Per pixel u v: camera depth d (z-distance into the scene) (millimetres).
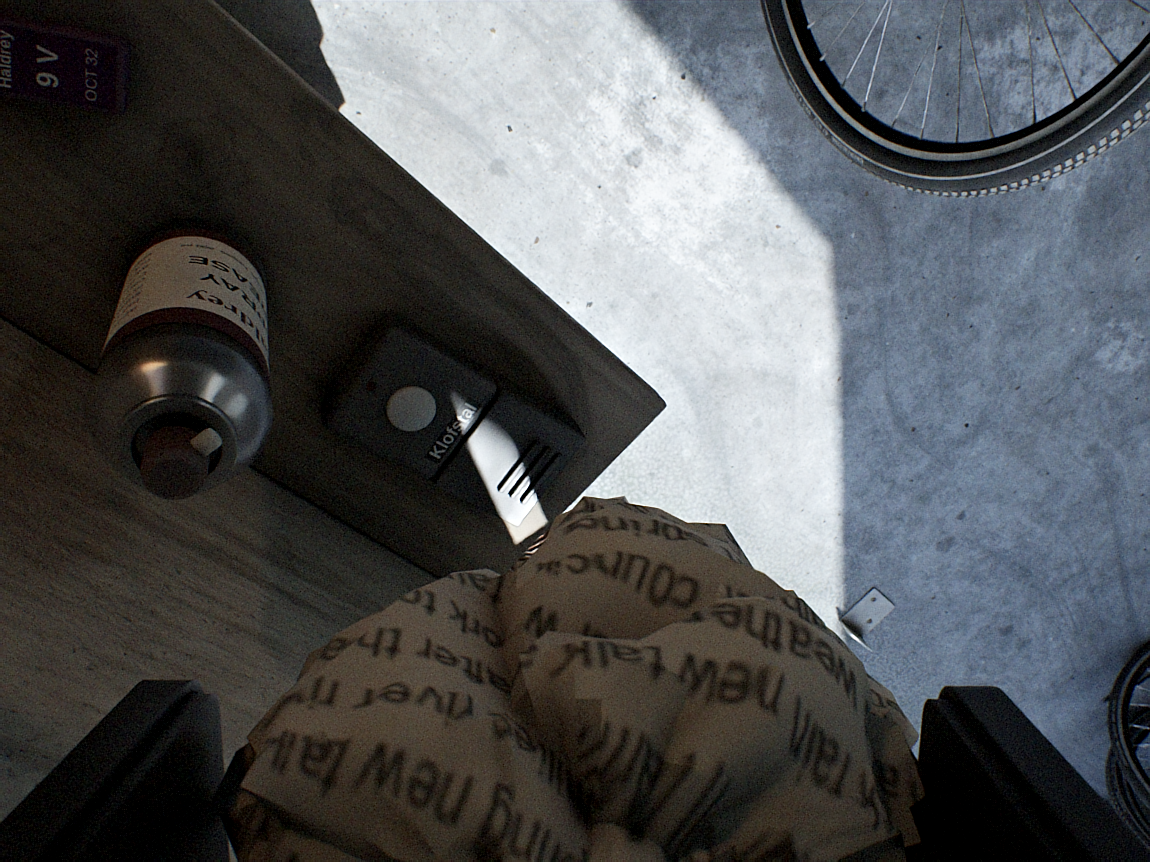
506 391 441
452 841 80
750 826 84
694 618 89
